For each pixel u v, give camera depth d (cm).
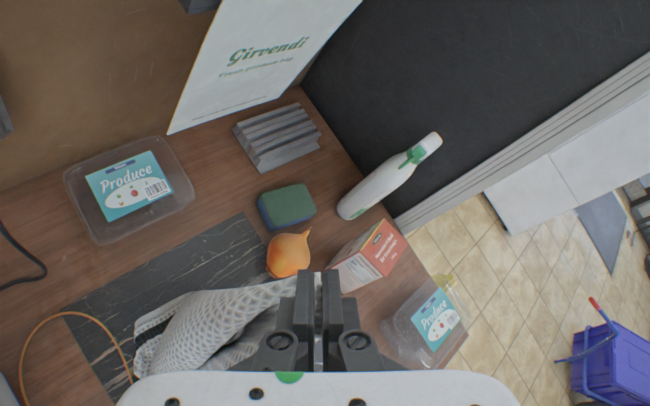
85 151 54.4
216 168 66.7
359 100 76.6
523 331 216.9
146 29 41.3
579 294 266.4
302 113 77.8
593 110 45.4
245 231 64.6
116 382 46.0
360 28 68.5
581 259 288.1
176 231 58.9
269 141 71.5
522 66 51.1
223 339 25.6
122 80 46.5
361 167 84.5
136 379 47.4
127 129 57.4
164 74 51.5
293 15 36.9
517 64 51.5
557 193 205.0
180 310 38.1
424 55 61.9
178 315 35.7
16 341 41.6
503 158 58.4
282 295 19.4
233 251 62.2
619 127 165.7
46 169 50.9
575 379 201.8
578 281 272.6
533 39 48.2
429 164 71.2
